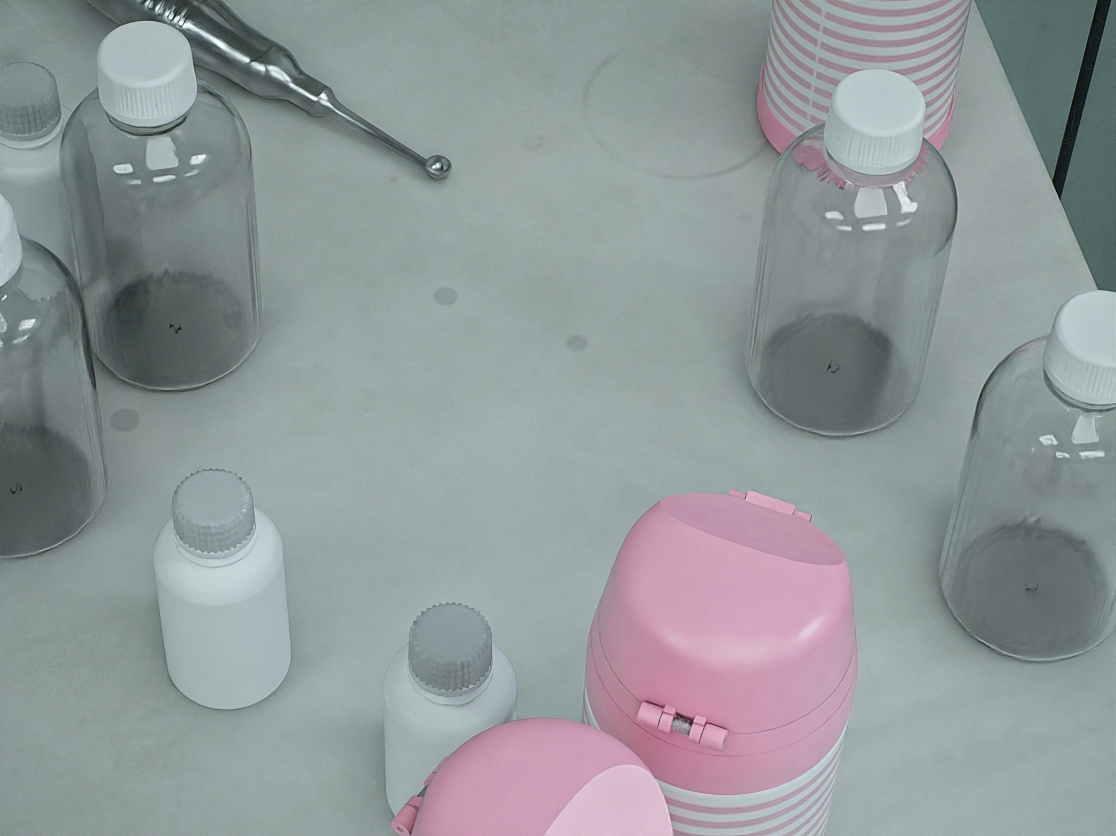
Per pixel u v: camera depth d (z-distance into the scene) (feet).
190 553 2.738
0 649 2.950
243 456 3.117
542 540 3.058
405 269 3.293
